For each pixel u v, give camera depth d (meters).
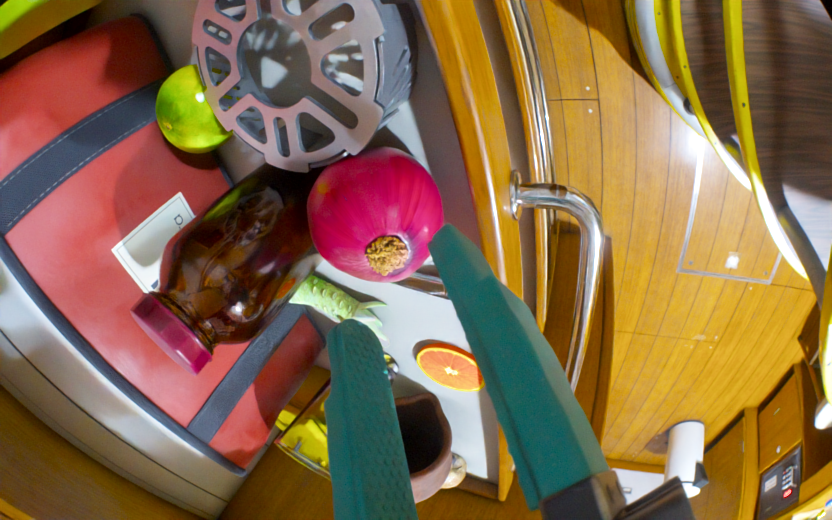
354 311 0.314
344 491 0.095
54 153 0.156
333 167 0.169
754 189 0.183
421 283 0.253
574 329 0.222
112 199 0.200
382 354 0.146
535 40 0.688
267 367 0.346
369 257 0.156
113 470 0.455
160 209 0.233
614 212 0.897
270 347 0.346
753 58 0.100
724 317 0.789
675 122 0.585
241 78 0.157
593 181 0.878
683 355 1.021
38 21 0.063
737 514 0.537
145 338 0.230
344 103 0.142
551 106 0.802
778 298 0.552
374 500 0.091
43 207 0.157
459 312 0.094
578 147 0.837
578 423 0.061
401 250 0.152
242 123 0.195
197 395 0.274
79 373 0.419
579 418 0.064
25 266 0.150
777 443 0.502
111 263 0.206
